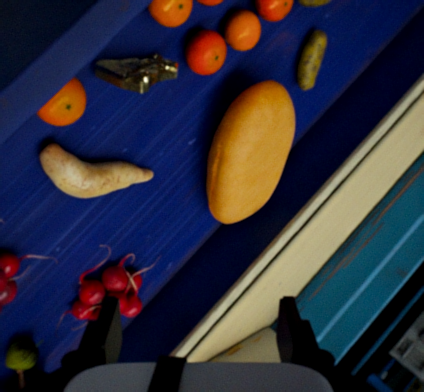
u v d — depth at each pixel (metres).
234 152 0.634
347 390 0.178
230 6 0.589
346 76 0.883
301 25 0.707
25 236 0.565
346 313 1.272
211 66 0.562
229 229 0.860
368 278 0.972
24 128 0.487
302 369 0.163
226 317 0.820
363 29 0.834
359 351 1.600
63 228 0.600
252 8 0.618
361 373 1.345
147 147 0.625
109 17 0.367
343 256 1.014
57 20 0.371
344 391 0.178
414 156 1.051
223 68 0.642
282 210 0.837
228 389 0.152
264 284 0.857
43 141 0.511
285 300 0.224
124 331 0.837
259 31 0.591
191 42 0.550
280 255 0.834
